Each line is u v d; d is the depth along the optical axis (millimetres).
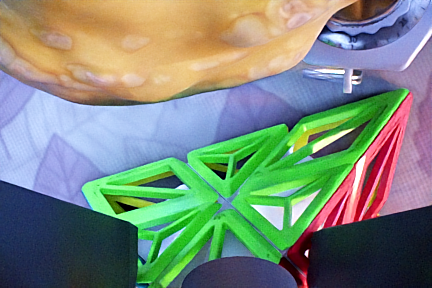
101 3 65
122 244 132
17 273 86
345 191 153
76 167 206
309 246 145
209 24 71
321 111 184
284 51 82
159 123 197
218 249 149
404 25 117
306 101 185
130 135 200
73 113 203
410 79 176
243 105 189
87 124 203
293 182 159
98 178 205
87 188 200
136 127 199
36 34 73
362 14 107
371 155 160
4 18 73
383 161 170
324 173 157
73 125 204
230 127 192
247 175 173
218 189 173
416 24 118
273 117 188
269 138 181
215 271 54
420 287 90
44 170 210
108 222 122
